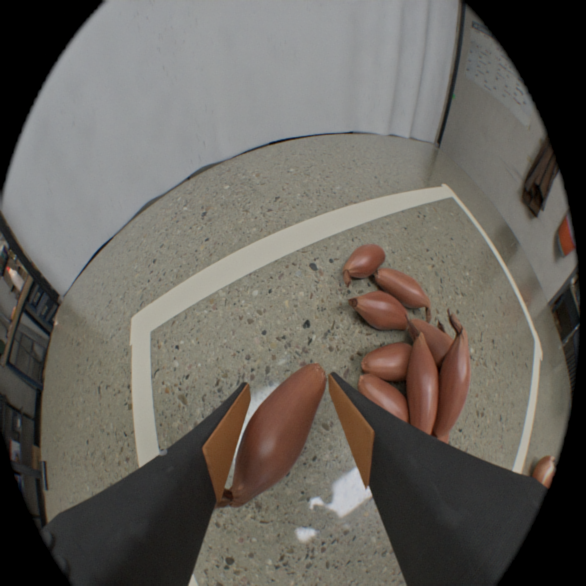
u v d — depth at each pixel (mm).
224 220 268
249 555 96
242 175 333
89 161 177
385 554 82
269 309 194
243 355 175
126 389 161
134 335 192
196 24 130
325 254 222
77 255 274
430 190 308
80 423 132
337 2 145
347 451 132
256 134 382
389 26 177
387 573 72
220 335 185
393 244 226
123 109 173
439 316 174
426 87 340
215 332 187
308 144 393
